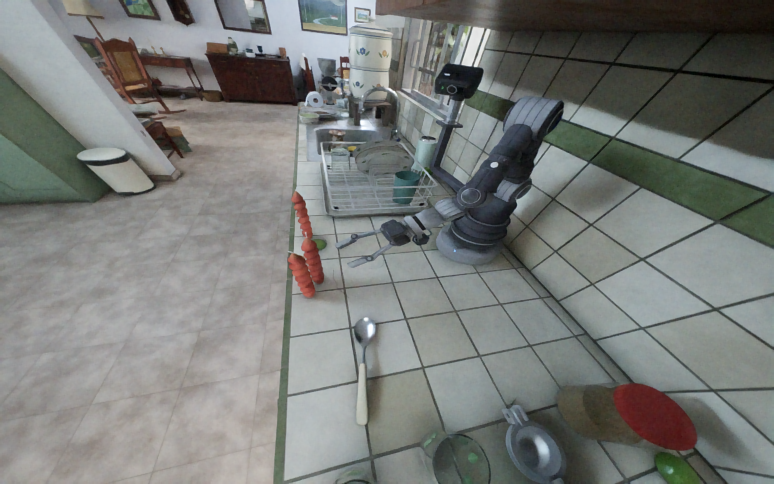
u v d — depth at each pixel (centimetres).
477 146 75.9
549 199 53.9
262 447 89.6
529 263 61.8
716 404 33.2
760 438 29.9
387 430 34.3
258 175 249.1
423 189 91.7
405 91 136.9
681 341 35.8
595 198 44.6
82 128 177.6
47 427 88.3
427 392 38.5
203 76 445.5
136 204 193.4
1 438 85.0
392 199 78.2
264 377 107.4
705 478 33.5
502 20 41.0
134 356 108.9
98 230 167.3
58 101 162.0
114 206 188.9
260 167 263.4
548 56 50.1
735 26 24.2
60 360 105.0
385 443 33.1
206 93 435.3
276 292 142.1
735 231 29.7
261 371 109.1
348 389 37.7
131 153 199.0
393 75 143.1
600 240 44.8
